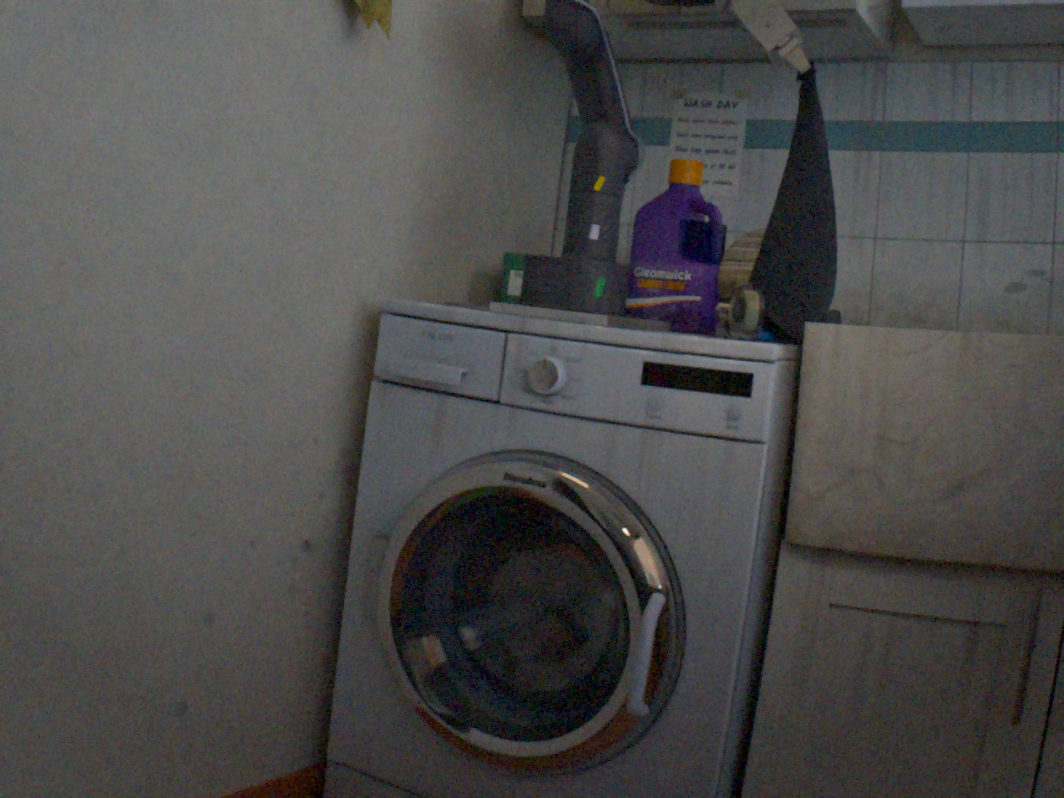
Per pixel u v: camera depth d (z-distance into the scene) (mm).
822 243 1476
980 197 1778
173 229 1303
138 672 1174
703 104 2079
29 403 1091
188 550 1276
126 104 1247
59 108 1159
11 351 1077
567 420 1399
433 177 1800
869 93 1930
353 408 1592
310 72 1542
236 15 1416
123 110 1242
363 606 1419
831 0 1703
